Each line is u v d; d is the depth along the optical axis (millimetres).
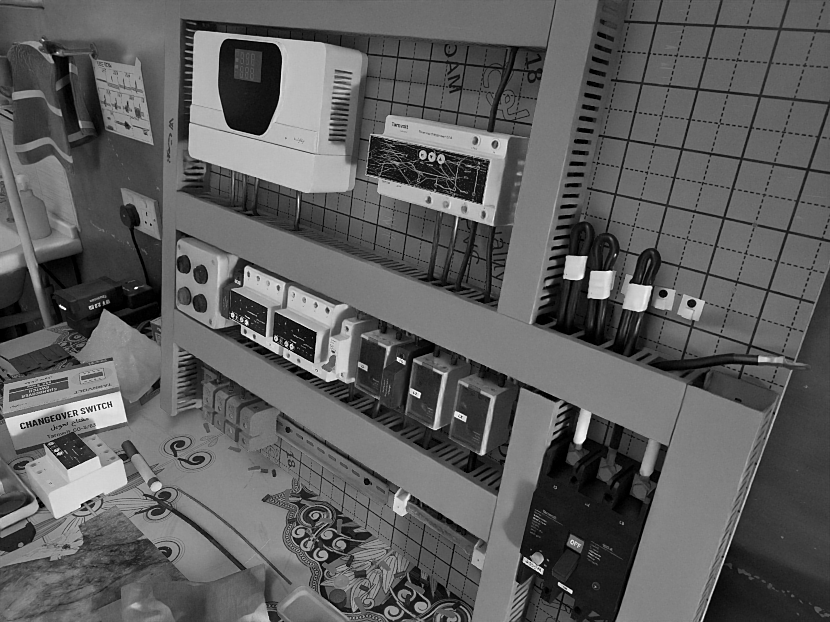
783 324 534
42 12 1440
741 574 728
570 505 623
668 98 565
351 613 805
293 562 875
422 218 767
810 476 639
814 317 588
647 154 584
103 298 1409
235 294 915
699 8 538
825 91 490
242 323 916
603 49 580
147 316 1487
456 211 668
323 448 958
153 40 1173
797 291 523
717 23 531
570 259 614
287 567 868
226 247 937
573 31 549
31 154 1450
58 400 1061
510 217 664
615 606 601
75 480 940
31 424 1055
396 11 668
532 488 651
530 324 623
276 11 787
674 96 561
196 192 1026
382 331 800
